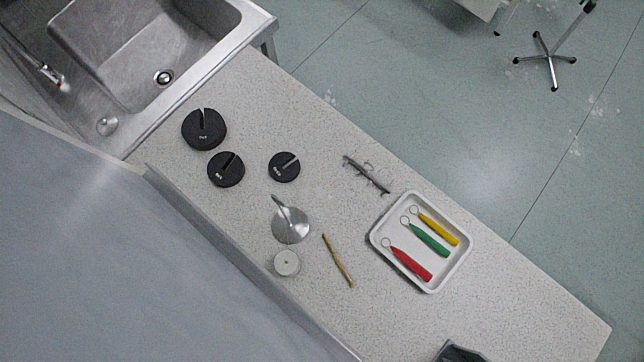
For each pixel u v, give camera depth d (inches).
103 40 50.85
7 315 3.97
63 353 4.27
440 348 30.91
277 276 32.46
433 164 75.52
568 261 69.93
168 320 7.24
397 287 32.39
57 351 4.21
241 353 8.49
